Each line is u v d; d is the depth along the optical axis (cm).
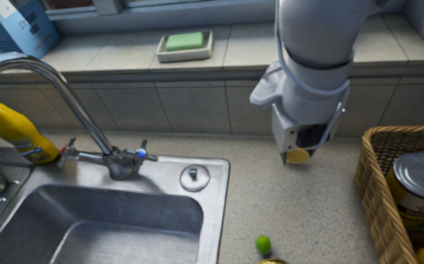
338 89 27.5
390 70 42.9
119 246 63.8
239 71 48.1
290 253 41.8
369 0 18.2
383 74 43.6
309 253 41.4
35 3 59.2
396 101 46.1
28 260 58.2
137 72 51.5
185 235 63.3
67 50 61.4
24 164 65.1
